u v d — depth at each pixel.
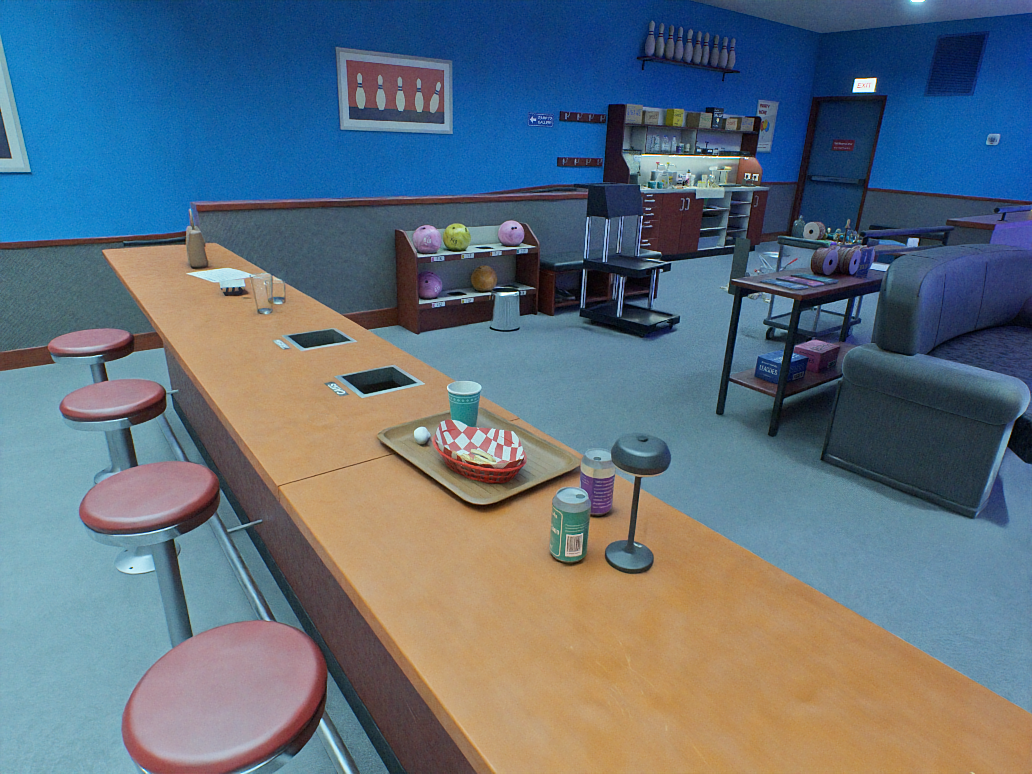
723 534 2.439
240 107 5.068
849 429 2.899
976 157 8.146
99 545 2.761
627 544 1.089
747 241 6.151
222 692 1.153
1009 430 2.505
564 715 0.795
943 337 3.318
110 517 1.661
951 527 2.538
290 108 5.295
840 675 0.871
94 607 2.404
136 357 5.019
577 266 5.353
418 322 4.708
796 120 9.655
